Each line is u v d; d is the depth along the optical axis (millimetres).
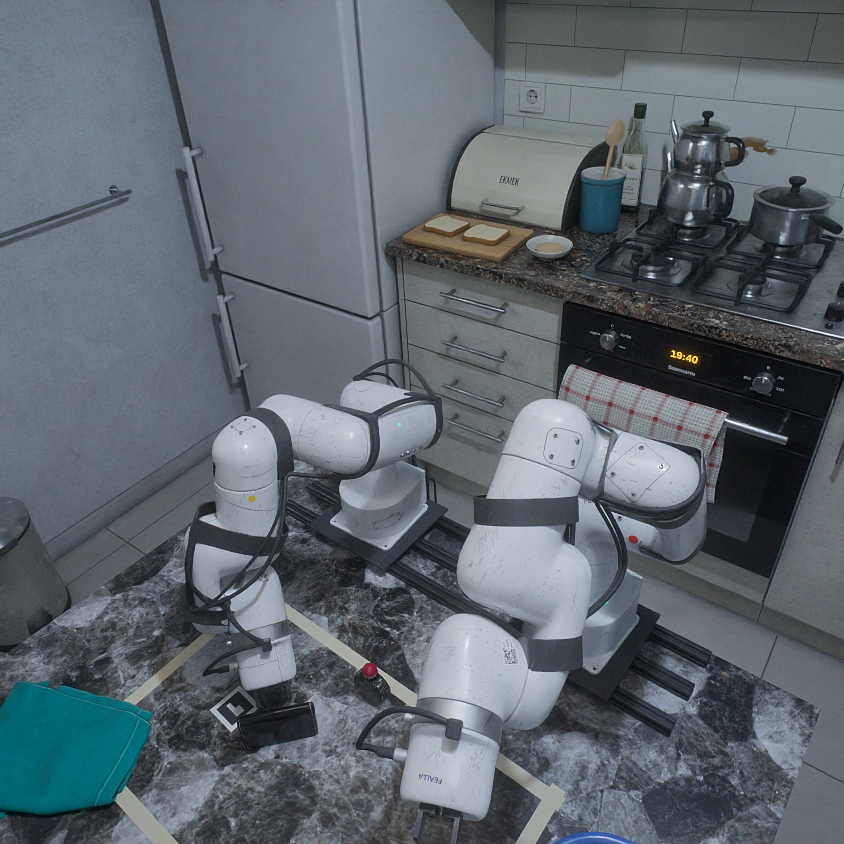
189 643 1107
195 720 1002
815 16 1632
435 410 1060
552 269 1749
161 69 2059
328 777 928
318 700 1018
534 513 630
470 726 584
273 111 1834
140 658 1089
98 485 2330
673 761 925
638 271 1648
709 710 980
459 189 2072
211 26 1815
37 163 1862
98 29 1882
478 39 2014
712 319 1514
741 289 1520
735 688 1006
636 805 883
